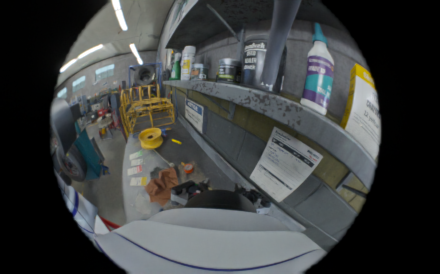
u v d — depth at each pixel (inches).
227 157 22.35
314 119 2.00
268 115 3.56
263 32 7.86
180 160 24.31
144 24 72.96
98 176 26.87
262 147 14.02
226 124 20.11
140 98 66.08
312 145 7.38
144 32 101.80
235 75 8.66
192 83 8.58
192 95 31.35
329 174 4.89
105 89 158.02
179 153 26.60
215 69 18.77
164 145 28.59
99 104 120.09
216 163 24.46
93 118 82.33
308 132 2.26
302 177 8.35
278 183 11.77
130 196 11.54
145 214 9.82
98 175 27.31
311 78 3.19
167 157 24.37
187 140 32.73
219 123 22.03
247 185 16.34
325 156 5.75
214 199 2.15
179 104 46.10
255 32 8.78
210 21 9.49
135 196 12.12
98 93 146.14
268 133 12.72
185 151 27.74
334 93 3.82
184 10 23.43
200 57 22.26
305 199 7.52
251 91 3.94
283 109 2.95
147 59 229.77
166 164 22.16
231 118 17.69
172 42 18.04
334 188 3.58
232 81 8.94
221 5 5.05
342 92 2.78
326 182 5.05
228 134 20.25
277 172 11.89
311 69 2.97
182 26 10.60
